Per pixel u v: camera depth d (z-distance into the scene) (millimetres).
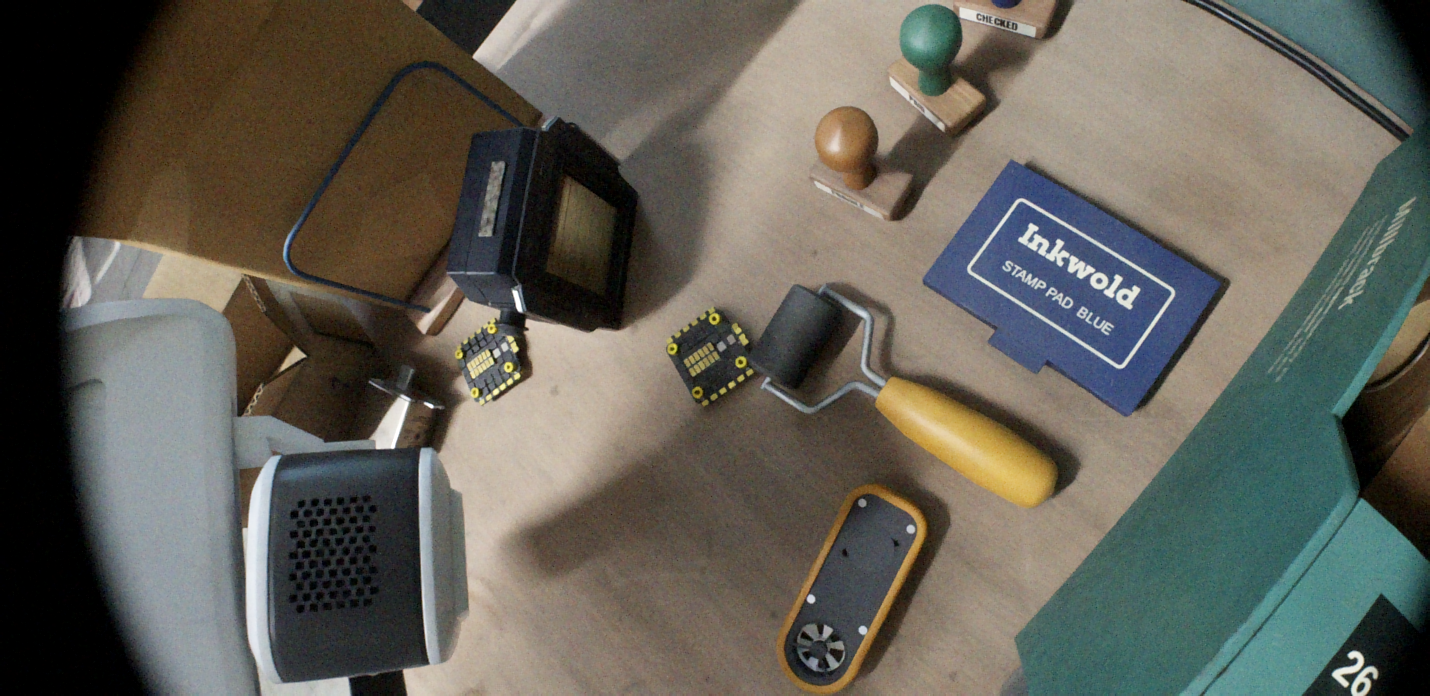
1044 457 277
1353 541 123
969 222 308
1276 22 296
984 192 325
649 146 392
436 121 337
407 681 387
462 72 336
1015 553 294
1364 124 271
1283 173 281
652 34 406
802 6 376
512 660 366
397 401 385
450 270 292
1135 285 281
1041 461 274
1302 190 277
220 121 241
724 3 393
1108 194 306
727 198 370
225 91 235
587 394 378
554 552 368
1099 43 318
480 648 374
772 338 315
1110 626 196
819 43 368
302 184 295
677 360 354
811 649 298
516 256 286
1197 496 210
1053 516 292
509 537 379
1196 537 186
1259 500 165
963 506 305
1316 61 282
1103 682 169
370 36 278
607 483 365
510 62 442
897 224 337
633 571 351
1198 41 303
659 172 387
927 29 277
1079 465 292
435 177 360
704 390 346
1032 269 296
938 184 333
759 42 381
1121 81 312
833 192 340
